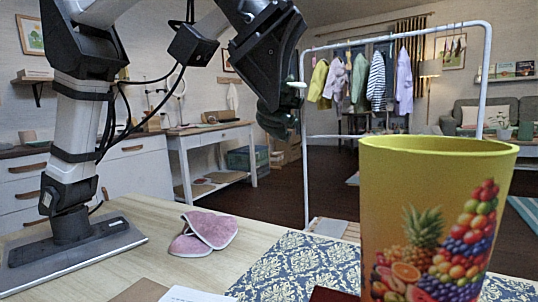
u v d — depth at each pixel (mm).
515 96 3766
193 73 2902
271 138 4467
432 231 124
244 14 280
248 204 2536
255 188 3006
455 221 120
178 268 423
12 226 1312
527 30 3553
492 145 148
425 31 1272
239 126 2740
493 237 127
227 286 374
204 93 3063
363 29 4690
